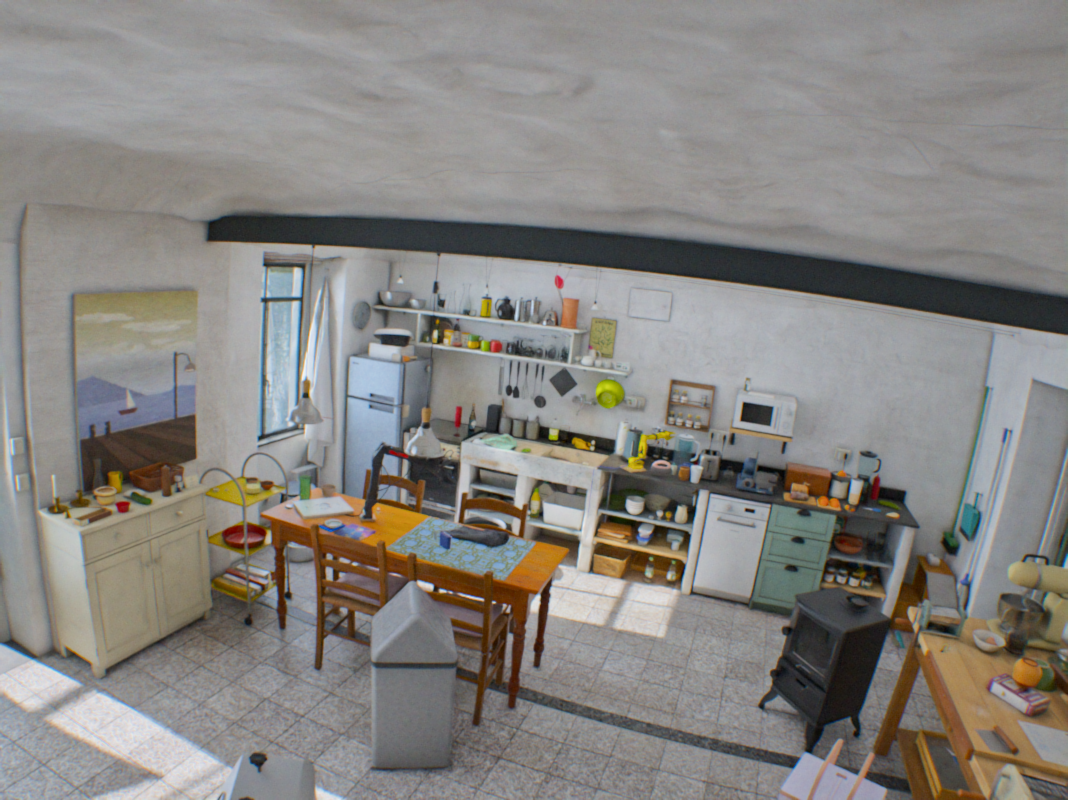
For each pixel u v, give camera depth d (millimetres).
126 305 3239
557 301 5417
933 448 4486
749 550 4560
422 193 3015
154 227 3349
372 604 3369
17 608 3010
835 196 2165
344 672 3442
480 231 3162
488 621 3039
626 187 2557
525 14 1113
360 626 3949
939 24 821
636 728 3209
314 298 5490
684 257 2860
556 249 3051
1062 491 3431
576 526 5088
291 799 1552
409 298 5774
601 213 2870
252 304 4345
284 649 3568
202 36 1245
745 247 2777
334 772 2658
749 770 2890
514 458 5135
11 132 2139
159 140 2426
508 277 5539
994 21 773
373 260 5677
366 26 1183
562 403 5539
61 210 2767
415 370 5550
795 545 4431
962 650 2508
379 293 5863
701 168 2141
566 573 5041
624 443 5240
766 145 1813
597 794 2704
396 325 6009
